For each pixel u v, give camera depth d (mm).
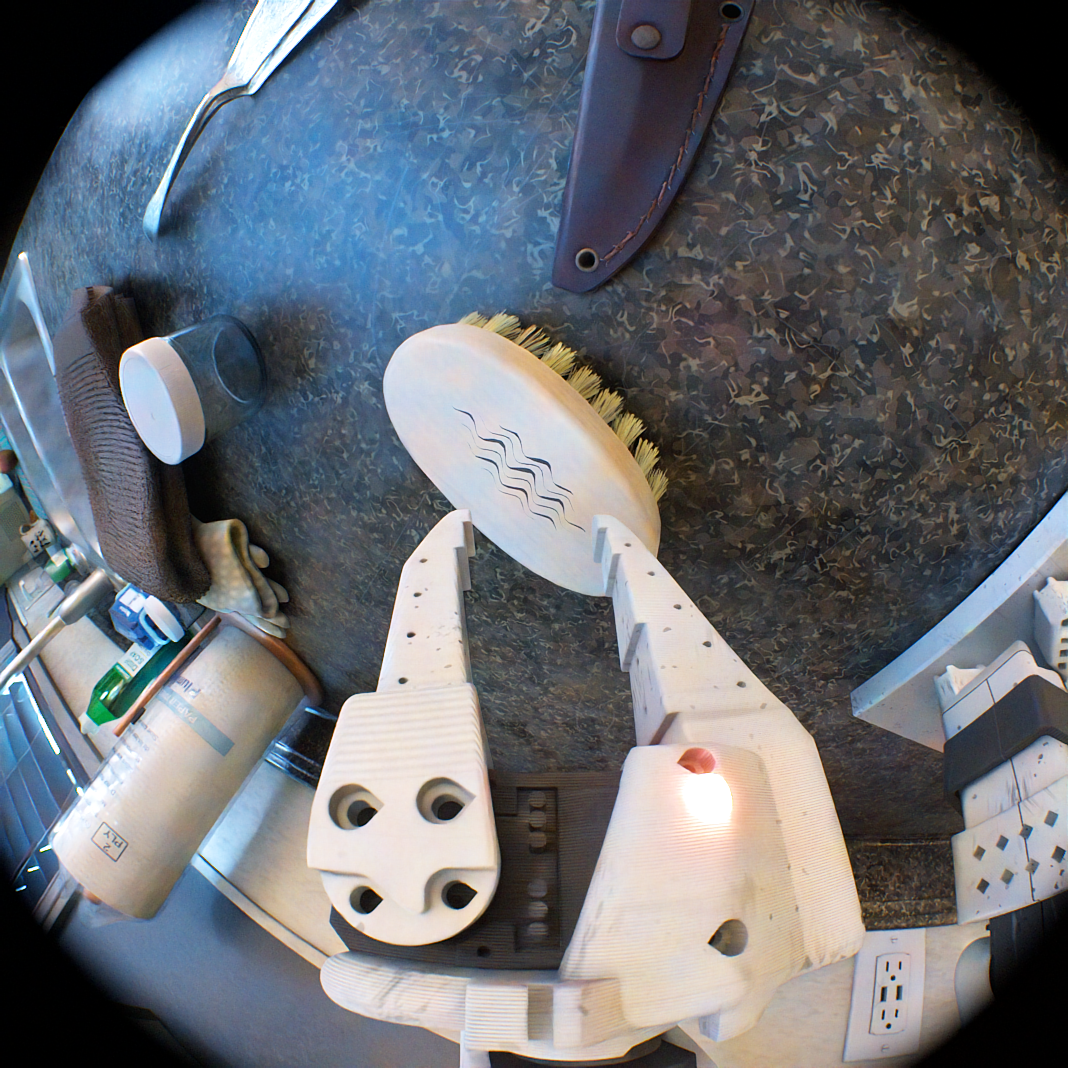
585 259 109
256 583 264
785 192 83
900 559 131
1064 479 87
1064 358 69
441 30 73
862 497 124
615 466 111
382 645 283
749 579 159
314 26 70
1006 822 61
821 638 164
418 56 80
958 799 83
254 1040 162
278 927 252
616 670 217
